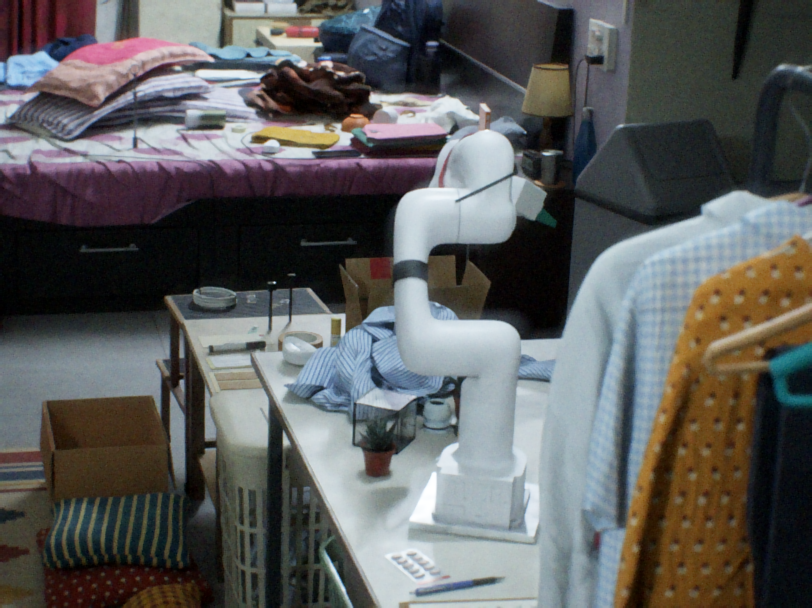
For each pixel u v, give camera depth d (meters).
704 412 1.539
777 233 1.586
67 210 5.434
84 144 5.782
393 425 2.585
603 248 4.852
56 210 5.430
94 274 5.539
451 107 6.281
